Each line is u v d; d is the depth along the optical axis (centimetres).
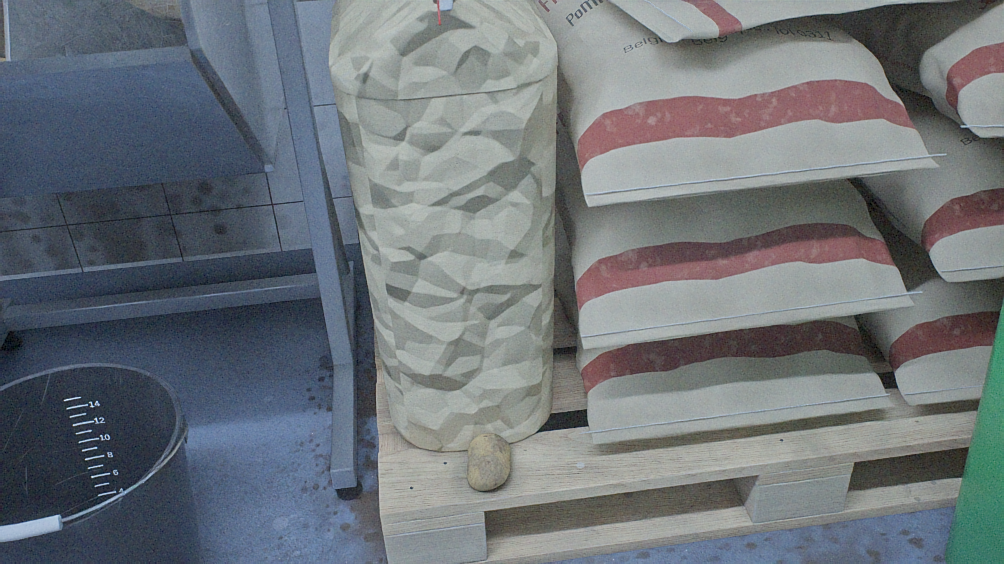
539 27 113.0
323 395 169.8
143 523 114.7
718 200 124.6
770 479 133.1
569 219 137.1
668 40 109.0
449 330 122.9
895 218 137.5
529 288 122.4
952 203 127.2
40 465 134.3
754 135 114.3
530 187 114.1
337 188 189.3
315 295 187.0
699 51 115.7
